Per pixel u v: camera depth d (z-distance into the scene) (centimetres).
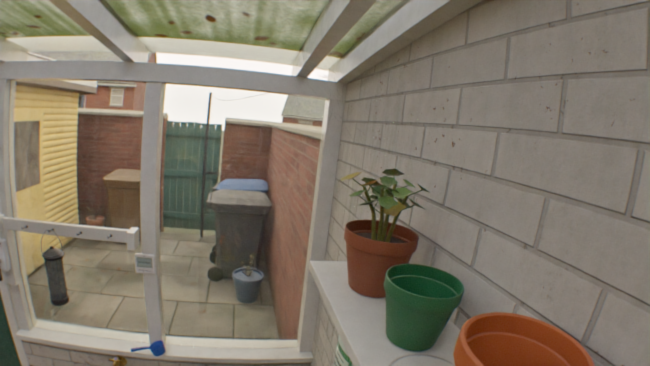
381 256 54.9
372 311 53.9
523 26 38.9
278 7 78.8
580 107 30.8
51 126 322.5
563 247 32.5
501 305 41.3
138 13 81.1
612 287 25.4
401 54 78.2
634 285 23.0
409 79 73.8
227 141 500.4
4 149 97.8
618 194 25.9
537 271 35.9
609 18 25.6
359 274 58.0
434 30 62.9
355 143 109.0
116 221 418.7
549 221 35.0
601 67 27.5
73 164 390.5
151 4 75.8
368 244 54.9
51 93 311.4
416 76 70.5
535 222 37.2
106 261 371.5
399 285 49.9
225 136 498.1
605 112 27.5
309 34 96.5
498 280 42.7
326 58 120.5
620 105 25.6
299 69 110.2
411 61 73.0
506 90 43.2
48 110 310.3
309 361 141.3
